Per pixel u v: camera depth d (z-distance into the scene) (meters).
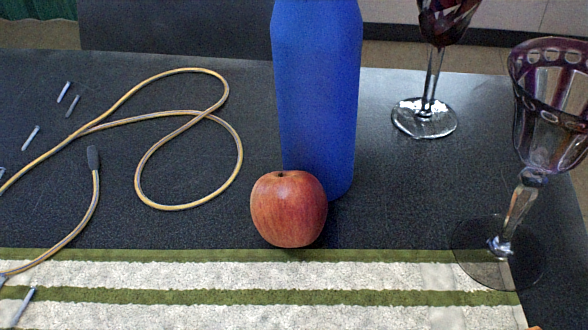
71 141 0.534
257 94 0.584
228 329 0.366
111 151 0.520
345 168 0.433
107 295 0.390
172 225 0.445
